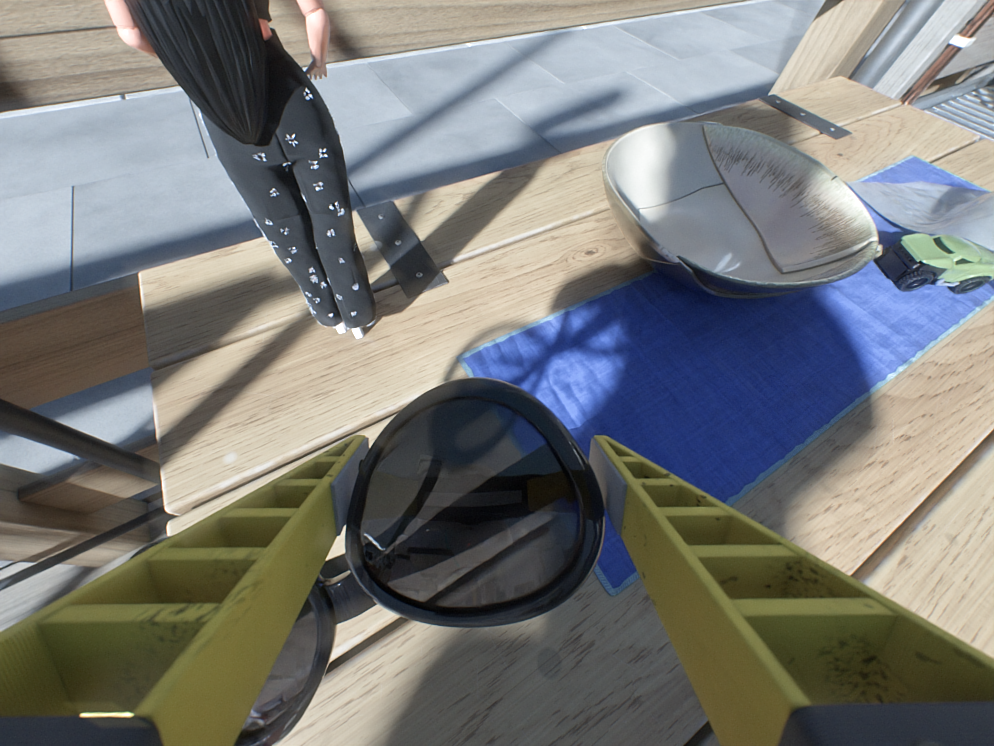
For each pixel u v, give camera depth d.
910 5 0.594
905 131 0.542
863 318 0.332
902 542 0.231
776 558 0.070
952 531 0.236
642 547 0.086
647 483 0.094
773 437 0.264
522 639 0.195
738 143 0.381
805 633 0.058
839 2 0.640
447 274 0.337
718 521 0.082
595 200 0.411
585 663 0.191
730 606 0.058
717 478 0.246
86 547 0.543
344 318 0.265
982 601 0.215
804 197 0.353
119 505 0.692
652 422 0.266
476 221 0.380
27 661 0.054
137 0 0.115
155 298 0.305
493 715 0.178
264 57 0.136
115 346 0.426
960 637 0.205
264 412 0.256
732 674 0.055
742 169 0.384
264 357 0.280
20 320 0.359
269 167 0.169
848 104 0.584
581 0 0.396
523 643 0.194
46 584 0.684
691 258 0.357
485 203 0.398
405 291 0.321
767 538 0.075
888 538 0.241
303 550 0.079
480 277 0.337
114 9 0.117
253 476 0.238
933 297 0.352
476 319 0.310
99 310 0.388
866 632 0.059
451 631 0.195
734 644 0.055
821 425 0.271
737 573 0.071
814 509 0.239
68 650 0.056
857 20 0.631
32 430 0.352
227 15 0.124
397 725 0.175
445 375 0.279
